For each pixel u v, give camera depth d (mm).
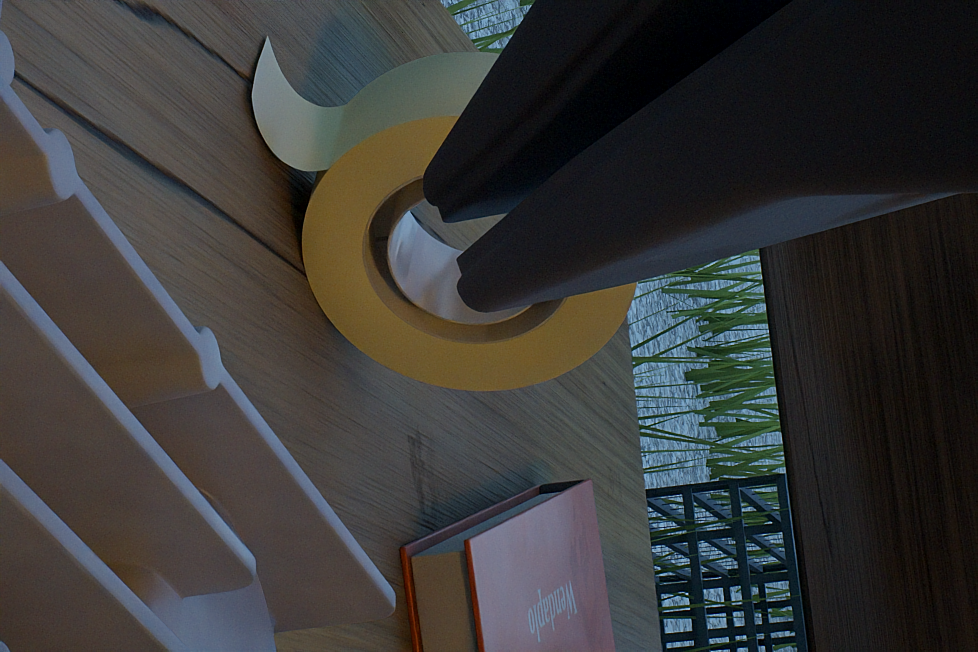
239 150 356
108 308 214
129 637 199
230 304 341
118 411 199
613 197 110
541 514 462
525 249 117
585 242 113
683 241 110
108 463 206
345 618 273
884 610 991
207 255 335
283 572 262
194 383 221
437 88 366
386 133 362
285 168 378
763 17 112
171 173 326
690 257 121
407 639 403
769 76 99
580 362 381
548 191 116
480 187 122
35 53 286
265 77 373
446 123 359
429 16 492
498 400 498
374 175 366
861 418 1019
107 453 204
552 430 547
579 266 114
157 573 225
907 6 91
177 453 238
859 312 1033
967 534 991
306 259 377
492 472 482
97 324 216
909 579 992
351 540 258
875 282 1035
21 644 201
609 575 586
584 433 583
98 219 202
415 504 421
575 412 576
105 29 310
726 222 106
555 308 377
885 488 1007
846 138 95
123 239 207
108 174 303
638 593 620
